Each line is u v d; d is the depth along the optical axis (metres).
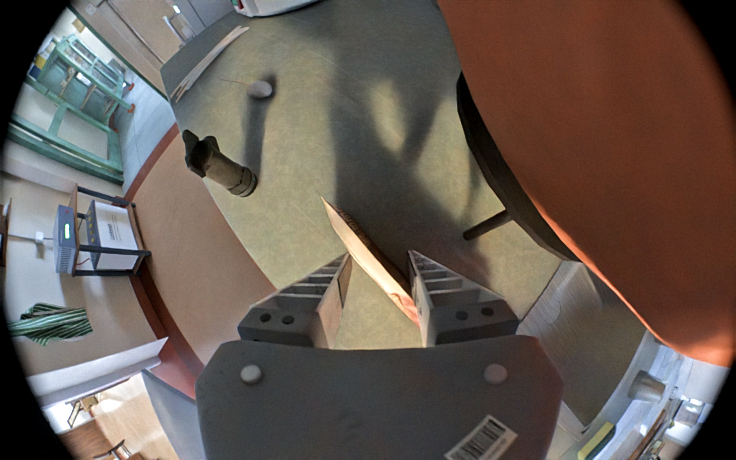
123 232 0.834
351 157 0.186
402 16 0.222
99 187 0.755
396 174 0.185
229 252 1.016
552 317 0.318
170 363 0.889
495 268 0.175
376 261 0.116
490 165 0.112
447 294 0.080
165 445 0.683
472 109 0.118
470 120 0.116
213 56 0.208
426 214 0.180
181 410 0.135
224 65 0.207
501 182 0.111
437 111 0.195
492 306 0.065
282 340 0.061
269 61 0.205
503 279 0.174
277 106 0.194
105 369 0.351
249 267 1.008
